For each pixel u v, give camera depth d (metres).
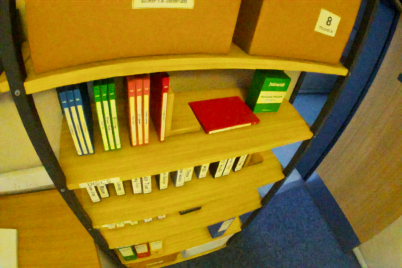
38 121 0.298
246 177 0.841
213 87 0.800
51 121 0.619
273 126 0.685
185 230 0.910
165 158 0.528
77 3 0.208
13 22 0.167
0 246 0.524
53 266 0.588
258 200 1.075
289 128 0.693
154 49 0.310
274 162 0.920
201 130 0.617
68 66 0.269
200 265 1.497
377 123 1.274
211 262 1.526
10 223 0.634
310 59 0.446
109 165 0.485
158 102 0.498
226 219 0.989
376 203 1.313
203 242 1.205
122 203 0.681
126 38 0.279
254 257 1.590
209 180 0.806
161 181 0.705
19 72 0.215
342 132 1.691
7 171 0.652
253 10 0.332
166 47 0.315
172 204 0.713
